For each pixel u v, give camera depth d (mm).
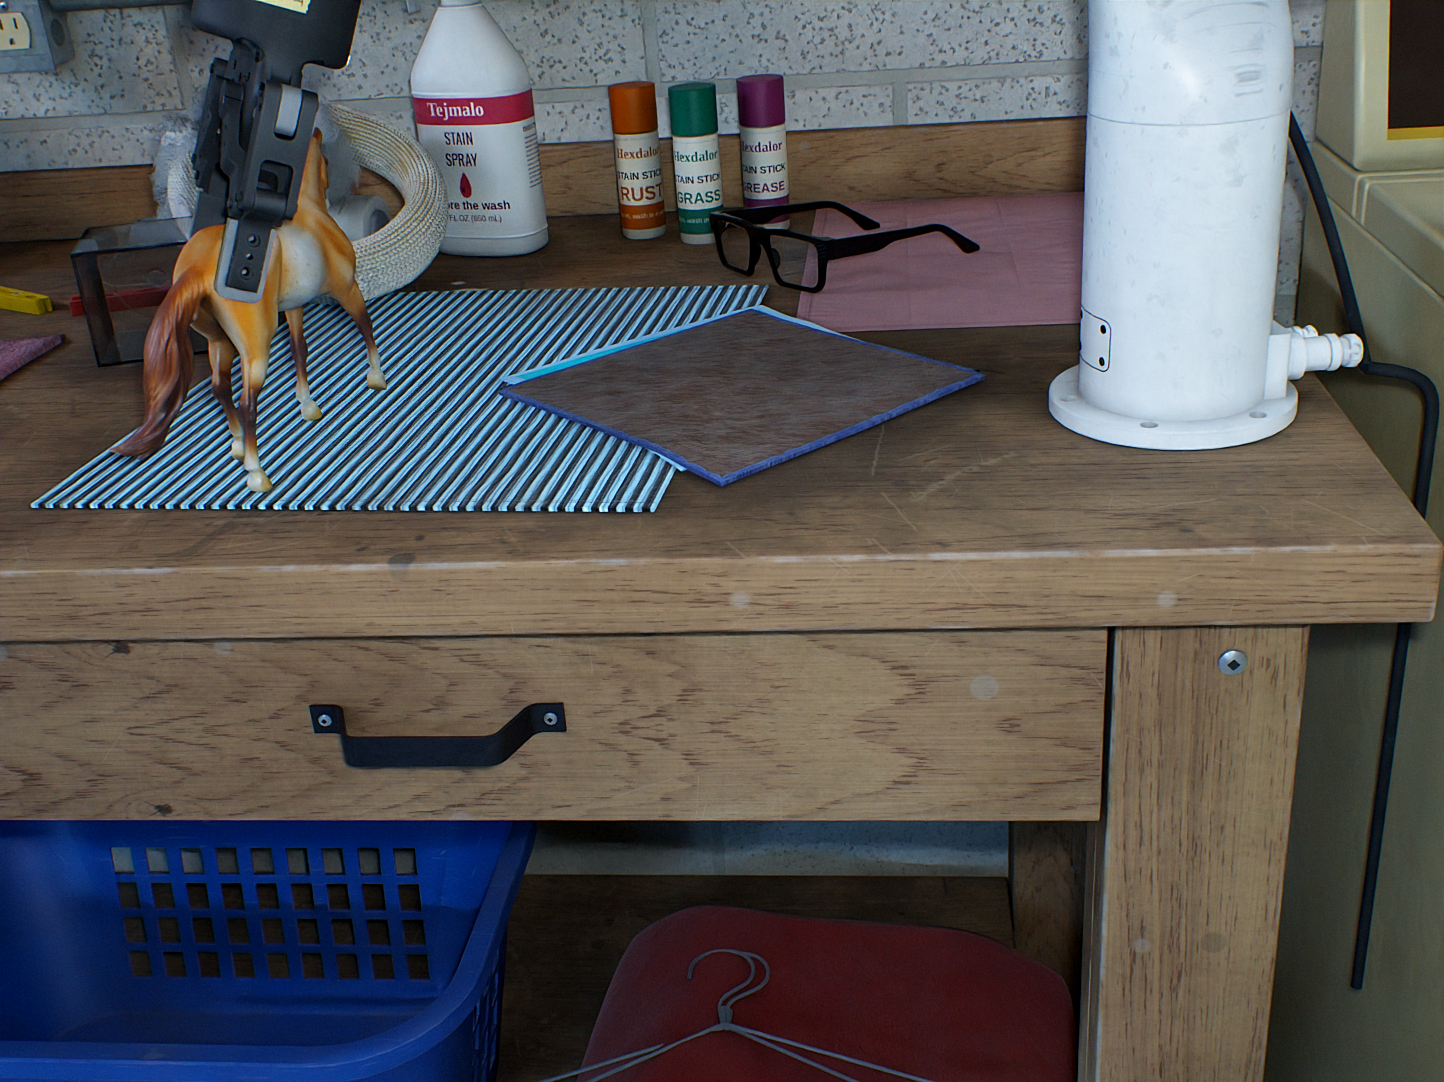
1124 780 765
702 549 700
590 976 1494
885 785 781
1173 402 771
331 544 734
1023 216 1215
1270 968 805
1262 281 755
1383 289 981
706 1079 1222
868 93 1281
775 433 809
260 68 724
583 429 843
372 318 1071
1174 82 709
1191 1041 830
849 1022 1298
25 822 1429
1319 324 1133
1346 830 1089
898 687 756
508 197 1191
